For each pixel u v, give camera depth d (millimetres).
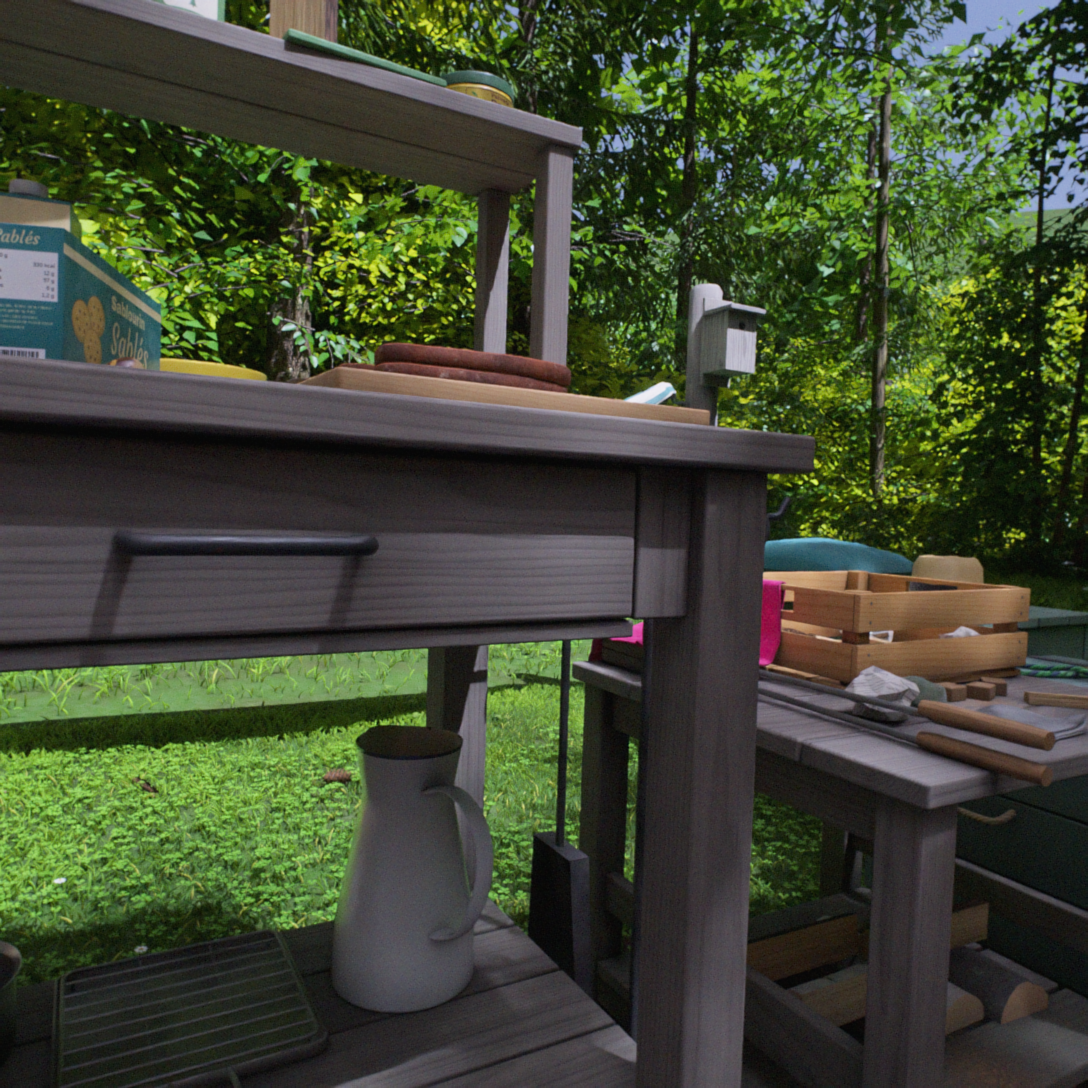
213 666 3449
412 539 498
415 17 6890
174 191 7962
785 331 9778
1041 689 1110
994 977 1080
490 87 915
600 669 1144
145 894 1457
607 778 1162
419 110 846
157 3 711
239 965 850
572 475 551
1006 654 1163
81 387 389
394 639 500
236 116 873
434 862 802
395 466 491
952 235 17695
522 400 567
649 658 838
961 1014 1034
